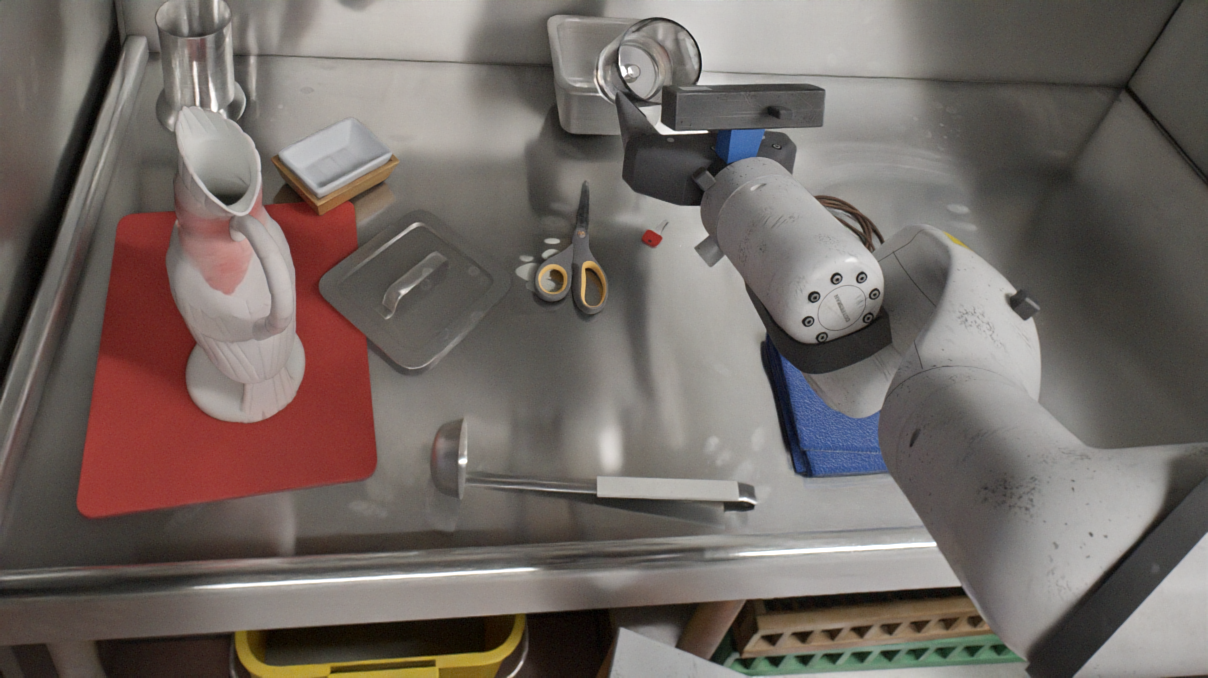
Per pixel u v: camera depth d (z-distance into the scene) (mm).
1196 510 387
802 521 972
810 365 627
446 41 1424
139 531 877
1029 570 390
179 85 1228
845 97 1517
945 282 639
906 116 1501
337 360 1034
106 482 903
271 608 846
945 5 1489
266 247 823
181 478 915
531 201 1255
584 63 1410
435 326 1085
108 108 1231
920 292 643
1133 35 1574
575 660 1646
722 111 724
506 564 867
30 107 1020
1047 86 1616
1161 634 378
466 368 1053
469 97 1394
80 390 973
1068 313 1235
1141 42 1586
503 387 1041
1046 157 1471
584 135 1366
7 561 843
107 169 1173
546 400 1036
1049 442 438
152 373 993
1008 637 398
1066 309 1239
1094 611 376
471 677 1325
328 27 1385
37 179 1053
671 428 1031
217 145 895
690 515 961
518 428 1007
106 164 1170
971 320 556
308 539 892
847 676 1468
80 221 1092
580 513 947
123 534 874
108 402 963
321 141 1229
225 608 836
